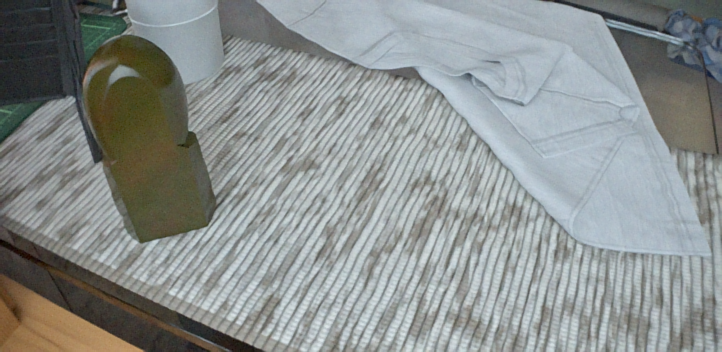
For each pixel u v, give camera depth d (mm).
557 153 405
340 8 572
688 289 319
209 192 347
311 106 451
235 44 521
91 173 388
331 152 410
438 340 299
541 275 332
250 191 379
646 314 310
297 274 330
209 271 329
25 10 390
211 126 430
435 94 467
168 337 1027
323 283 325
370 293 321
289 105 451
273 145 414
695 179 391
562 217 351
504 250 346
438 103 458
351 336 300
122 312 864
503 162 397
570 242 351
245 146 413
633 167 402
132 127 284
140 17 424
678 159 410
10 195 370
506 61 478
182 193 327
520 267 336
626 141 425
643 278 329
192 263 333
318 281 326
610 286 326
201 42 453
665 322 304
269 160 402
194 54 455
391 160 405
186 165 315
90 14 564
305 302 315
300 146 414
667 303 314
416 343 298
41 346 335
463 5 591
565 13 590
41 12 397
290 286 323
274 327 303
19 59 412
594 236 352
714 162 402
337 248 345
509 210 371
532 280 329
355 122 437
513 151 397
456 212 369
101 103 268
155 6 414
